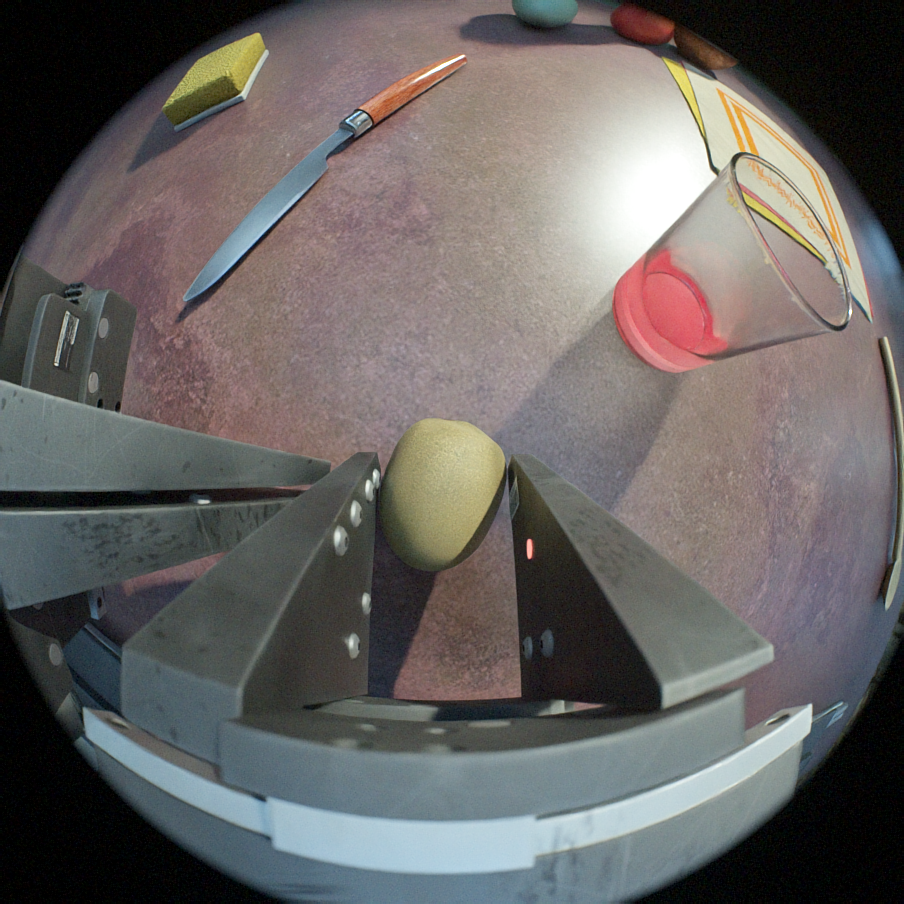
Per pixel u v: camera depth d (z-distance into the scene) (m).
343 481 0.091
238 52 0.107
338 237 0.149
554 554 0.072
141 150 0.140
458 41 0.152
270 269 0.148
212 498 0.078
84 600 0.058
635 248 0.155
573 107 0.155
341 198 0.149
